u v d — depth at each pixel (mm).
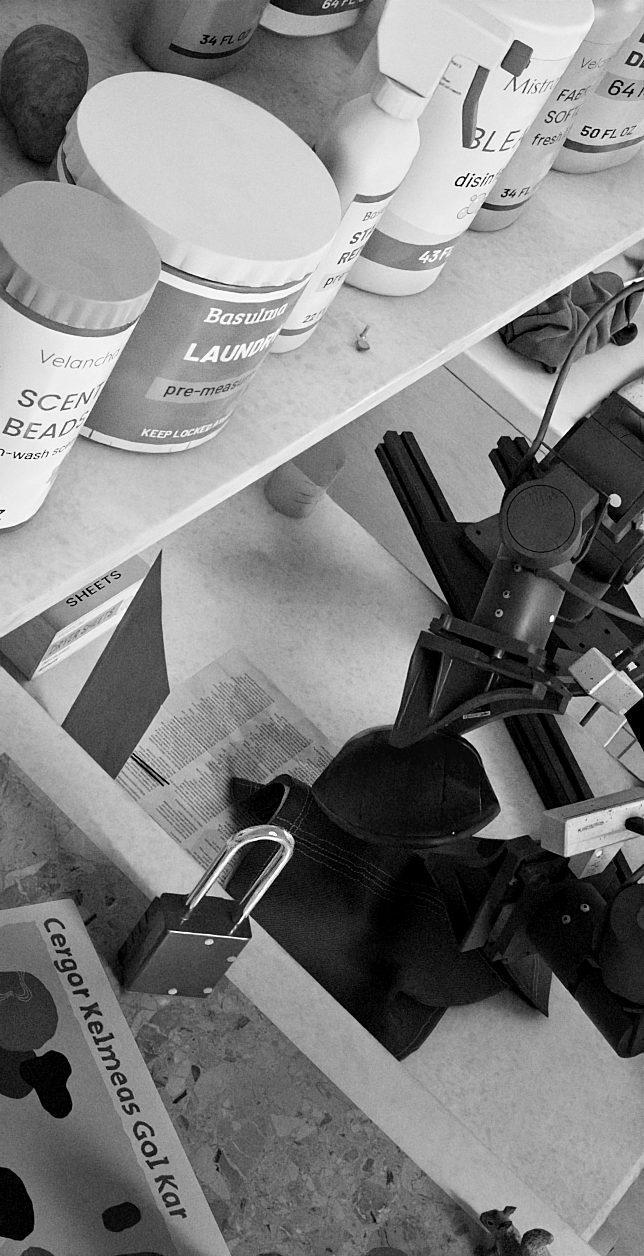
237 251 1110
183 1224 981
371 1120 1072
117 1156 996
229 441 1228
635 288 1639
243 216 1137
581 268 1546
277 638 1801
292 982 1124
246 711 1720
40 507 1121
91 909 1103
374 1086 1093
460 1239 1037
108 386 1153
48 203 1038
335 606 1862
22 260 995
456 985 1556
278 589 1848
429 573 2481
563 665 1541
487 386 2370
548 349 2372
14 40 1391
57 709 1639
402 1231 1027
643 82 1597
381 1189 1042
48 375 1019
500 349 2406
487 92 1310
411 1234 1028
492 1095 1523
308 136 1522
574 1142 1519
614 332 2486
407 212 1361
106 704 1505
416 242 1377
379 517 2503
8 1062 1011
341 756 1566
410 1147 1072
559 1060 1574
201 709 1701
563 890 1408
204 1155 1016
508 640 1539
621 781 1840
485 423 2386
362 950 1572
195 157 1161
